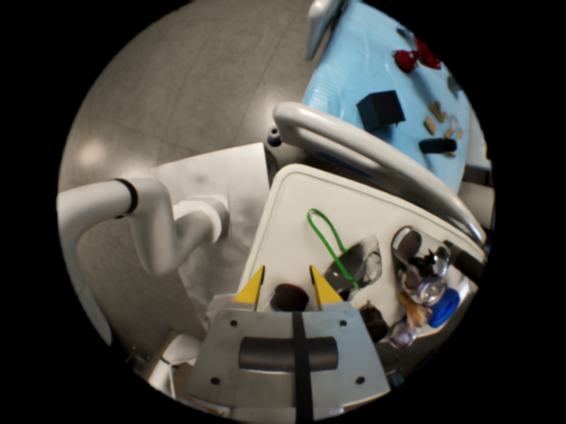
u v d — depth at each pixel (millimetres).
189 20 919
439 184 290
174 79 1080
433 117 497
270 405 55
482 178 1051
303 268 358
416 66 390
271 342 94
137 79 1072
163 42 980
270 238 347
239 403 55
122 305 1723
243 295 170
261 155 461
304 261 354
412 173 297
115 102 1122
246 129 1154
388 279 356
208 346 97
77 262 90
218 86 1091
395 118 424
